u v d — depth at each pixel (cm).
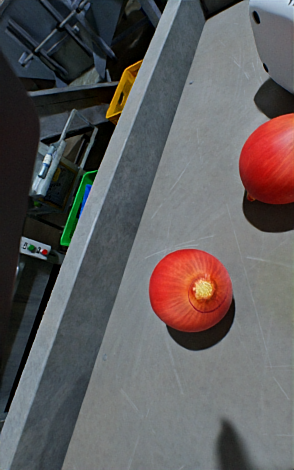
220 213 26.0
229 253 23.7
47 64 171.0
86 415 26.4
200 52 39.5
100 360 28.2
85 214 28.9
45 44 156.9
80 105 138.5
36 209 136.7
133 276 30.0
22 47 163.2
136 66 147.6
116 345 27.6
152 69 32.7
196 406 20.2
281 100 26.5
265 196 19.3
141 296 28.1
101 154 190.8
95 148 200.9
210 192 27.8
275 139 17.0
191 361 21.9
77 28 138.6
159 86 33.9
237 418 18.1
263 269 21.2
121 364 26.3
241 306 21.2
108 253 29.0
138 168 31.9
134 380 24.6
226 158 28.2
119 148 29.9
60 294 26.1
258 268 21.5
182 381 21.7
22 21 144.3
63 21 130.8
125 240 31.0
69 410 26.1
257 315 20.1
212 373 20.5
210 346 21.4
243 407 18.2
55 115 126.6
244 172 19.7
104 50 149.2
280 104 26.4
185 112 35.9
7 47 165.8
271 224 22.2
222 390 19.5
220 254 24.2
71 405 26.3
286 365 17.6
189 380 21.4
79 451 25.2
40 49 157.3
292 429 15.9
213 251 24.8
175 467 19.3
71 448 26.0
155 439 21.1
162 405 21.9
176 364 22.6
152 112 33.1
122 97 164.4
